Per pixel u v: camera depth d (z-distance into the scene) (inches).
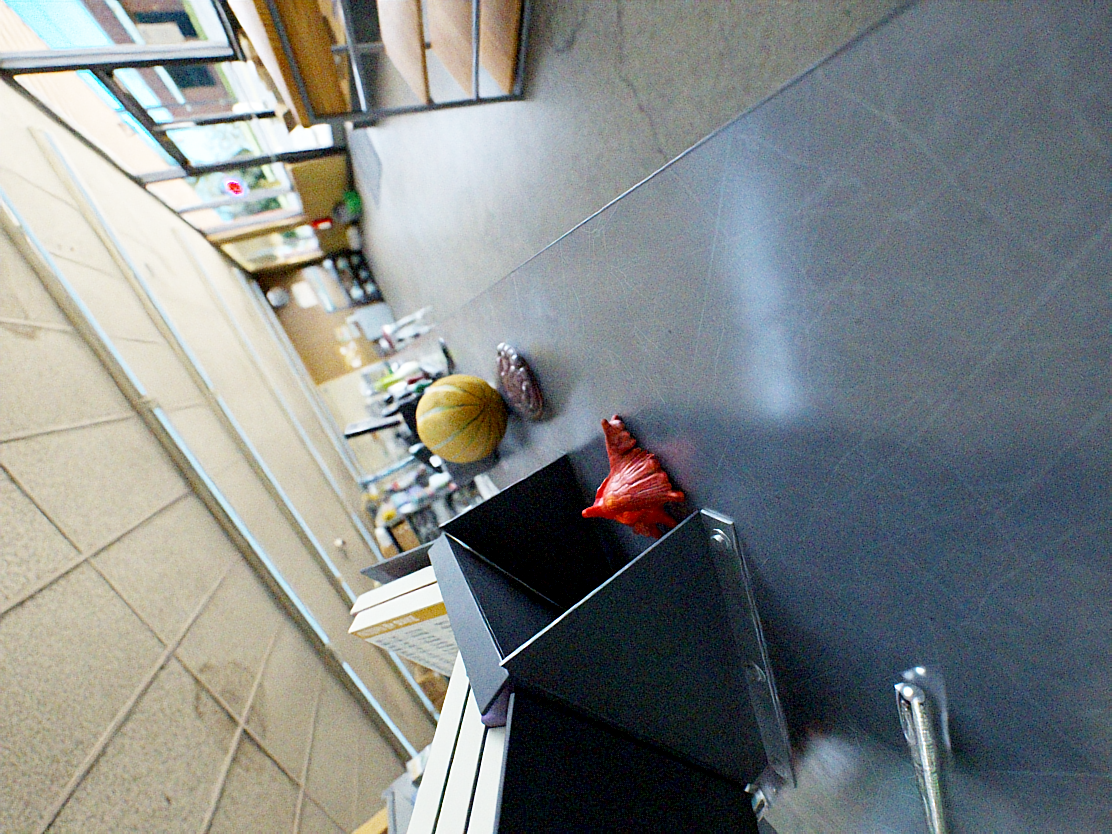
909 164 4.15
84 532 66.57
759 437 7.80
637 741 11.07
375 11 103.50
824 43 31.76
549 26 55.75
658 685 10.68
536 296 13.47
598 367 12.07
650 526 12.17
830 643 8.70
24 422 65.79
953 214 4.04
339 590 168.42
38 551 57.57
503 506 16.76
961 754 6.98
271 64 50.89
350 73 122.04
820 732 10.66
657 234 7.66
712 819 11.02
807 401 6.53
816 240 5.29
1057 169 3.34
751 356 7.09
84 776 48.78
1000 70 3.36
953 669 6.38
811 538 7.81
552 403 16.84
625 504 11.47
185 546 89.97
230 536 109.94
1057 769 5.62
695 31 39.72
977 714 6.35
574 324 12.12
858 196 4.67
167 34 120.53
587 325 11.49
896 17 3.73
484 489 54.21
